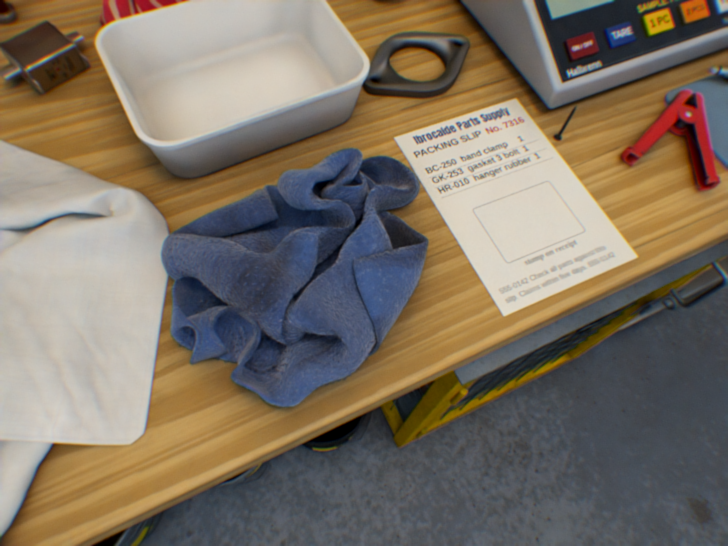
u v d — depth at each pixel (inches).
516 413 50.44
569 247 17.28
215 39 19.35
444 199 17.81
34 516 12.73
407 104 19.72
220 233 15.68
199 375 14.56
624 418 50.95
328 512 45.38
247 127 16.18
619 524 46.57
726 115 20.40
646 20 19.55
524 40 19.17
